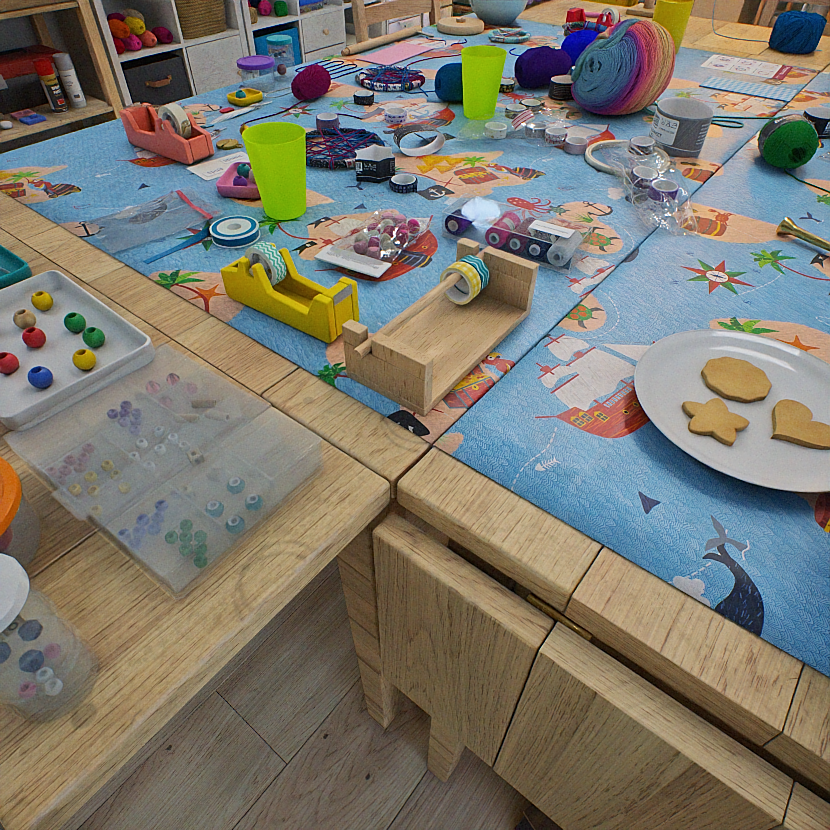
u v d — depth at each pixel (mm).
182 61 2862
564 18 1609
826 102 1111
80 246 717
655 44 971
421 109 1071
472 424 503
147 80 2752
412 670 594
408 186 816
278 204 746
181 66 2847
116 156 910
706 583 397
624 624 378
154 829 916
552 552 416
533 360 564
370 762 984
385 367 500
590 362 562
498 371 552
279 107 1075
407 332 578
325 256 674
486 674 477
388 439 492
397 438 493
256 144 688
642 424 504
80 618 379
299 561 410
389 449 484
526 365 559
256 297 602
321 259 671
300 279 607
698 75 1230
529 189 834
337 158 878
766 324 607
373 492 453
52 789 312
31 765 320
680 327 603
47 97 2455
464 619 444
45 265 685
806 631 374
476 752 611
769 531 427
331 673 1088
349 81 1188
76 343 576
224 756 989
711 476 463
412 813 933
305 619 1162
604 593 394
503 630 413
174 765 979
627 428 500
